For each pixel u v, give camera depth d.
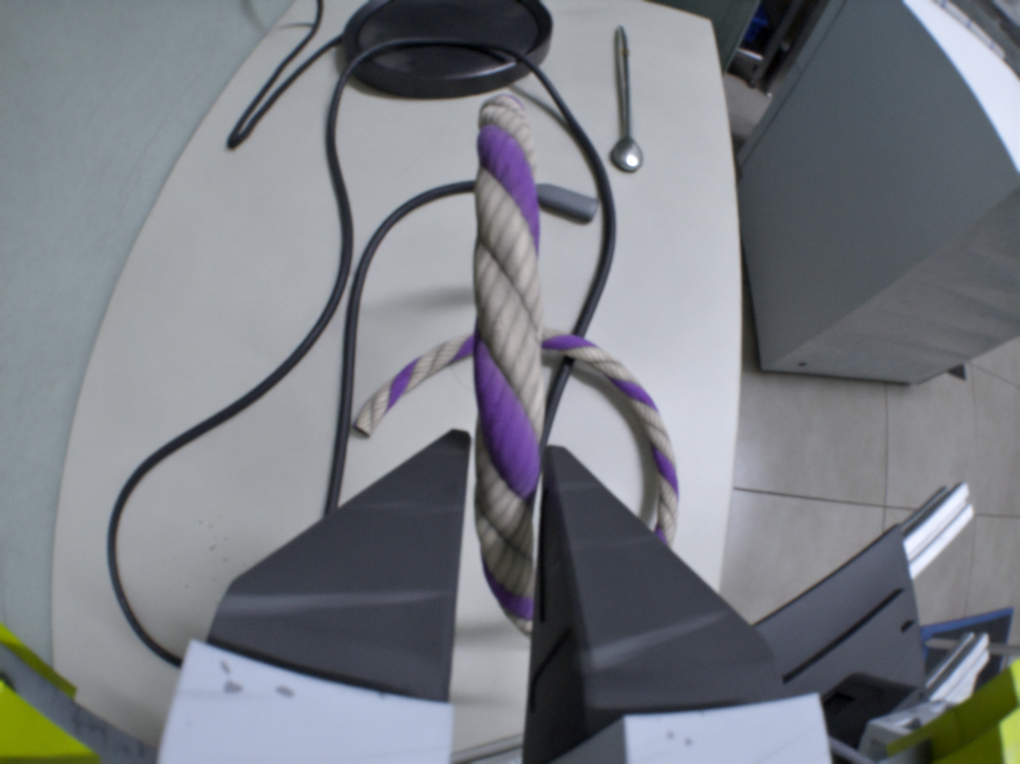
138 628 0.218
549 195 0.305
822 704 0.197
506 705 0.234
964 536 1.038
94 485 0.244
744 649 0.052
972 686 0.741
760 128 1.044
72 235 0.225
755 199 1.112
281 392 0.272
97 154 0.224
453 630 0.051
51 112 0.161
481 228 0.083
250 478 0.257
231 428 0.264
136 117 0.249
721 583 0.984
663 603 0.060
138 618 0.225
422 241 0.303
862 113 0.646
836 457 1.078
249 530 0.249
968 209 0.439
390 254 0.299
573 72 0.357
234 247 0.295
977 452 1.117
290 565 0.053
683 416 0.284
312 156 0.318
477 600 0.250
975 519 1.056
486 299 0.080
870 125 0.631
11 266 0.172
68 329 0.242
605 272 0.297
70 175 0.204
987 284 0.562
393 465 0.266
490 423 0.081
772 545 1.012
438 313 0.291
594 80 0.356
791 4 1.022
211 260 0.292
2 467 0.181
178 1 0.227
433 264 0.299
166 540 0.242
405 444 0.269
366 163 0.318
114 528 0.234
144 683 0.212
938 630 0.801
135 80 0.229
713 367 0.293
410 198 0.311
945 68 0.399
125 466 0.251
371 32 0.341
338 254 0.297
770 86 1.365
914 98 0.497
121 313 0.277
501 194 0.083
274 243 0.297
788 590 0.985
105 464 0.249
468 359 0.284
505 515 0.090
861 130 0.661
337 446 0.259
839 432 1.097
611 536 0.073
